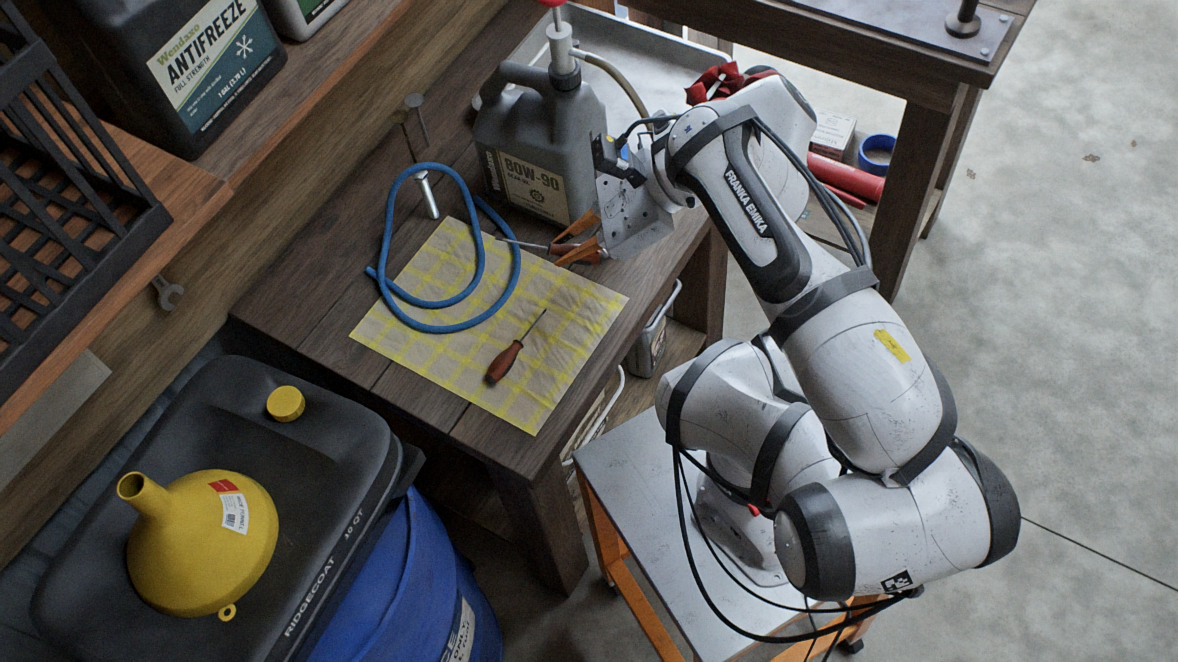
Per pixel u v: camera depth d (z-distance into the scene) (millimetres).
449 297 1469
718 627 1342
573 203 1435
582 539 1964
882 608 880
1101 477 2096
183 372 1558
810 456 982
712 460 1311
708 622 1347
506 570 2122
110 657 1145
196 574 1141
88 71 1031
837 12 1691
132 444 1525
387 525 1330
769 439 1018
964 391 2235
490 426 1347
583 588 2083
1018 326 2309
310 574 1165
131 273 857
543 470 1320
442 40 1696
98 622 1175
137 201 878
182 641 1154
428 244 1527
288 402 1272
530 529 1753
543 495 1619
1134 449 2121
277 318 1482
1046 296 2344
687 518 1429
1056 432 2160
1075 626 1941
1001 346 2286
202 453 1287
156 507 1085
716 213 929
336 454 1246
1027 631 1945
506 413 1354
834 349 837
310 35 1185
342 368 1422
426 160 1622
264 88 1156
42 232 886
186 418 1306
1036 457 2134
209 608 1164
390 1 1216
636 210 1154
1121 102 2637
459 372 1397
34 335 796
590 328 1414
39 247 879
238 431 1294
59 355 819
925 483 820
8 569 1414
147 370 1409
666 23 2002
